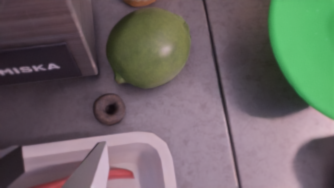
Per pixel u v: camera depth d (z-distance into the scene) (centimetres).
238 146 30.4
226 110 31.2
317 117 31.6
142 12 27.1
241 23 33.5
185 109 30.9
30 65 24.6
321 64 25.9
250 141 30.6
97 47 31.8
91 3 32.9
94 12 32.6
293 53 25.6
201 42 32.7
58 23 19.8
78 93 30.5
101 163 13.1
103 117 28.7
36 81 28.6
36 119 29.7
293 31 26.2
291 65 25.1
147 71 26.4
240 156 30.2
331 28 26.5
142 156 29.1
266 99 31.7
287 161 30.4
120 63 26.6
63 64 25.4
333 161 30.7
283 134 31.0
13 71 25.2
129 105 30.6
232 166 29.9
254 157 30.2
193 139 30.3
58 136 29.4
